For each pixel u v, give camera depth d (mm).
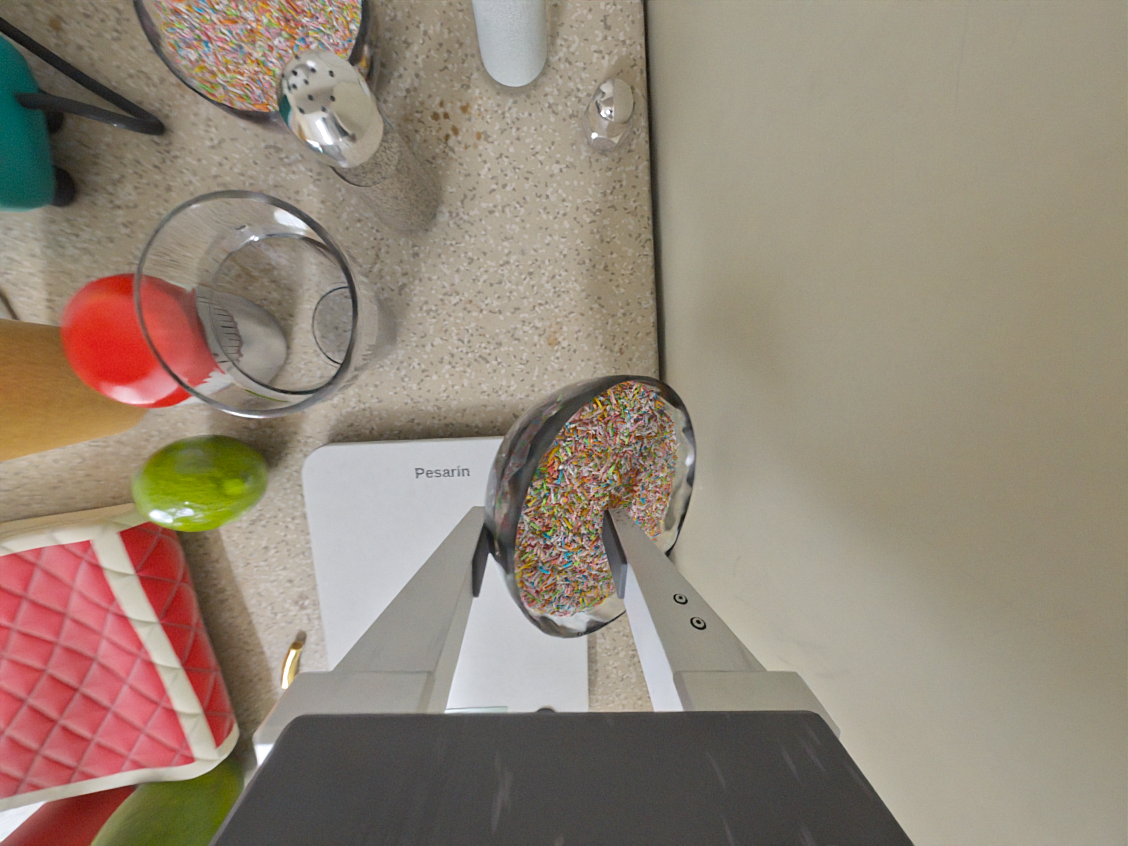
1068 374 52
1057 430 54
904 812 86
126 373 156
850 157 85
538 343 219
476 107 199
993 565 64
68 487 225
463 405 224
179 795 212
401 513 214
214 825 215
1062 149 51
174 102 195
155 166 200
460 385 222
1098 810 53
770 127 111
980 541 65
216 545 233
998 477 62
